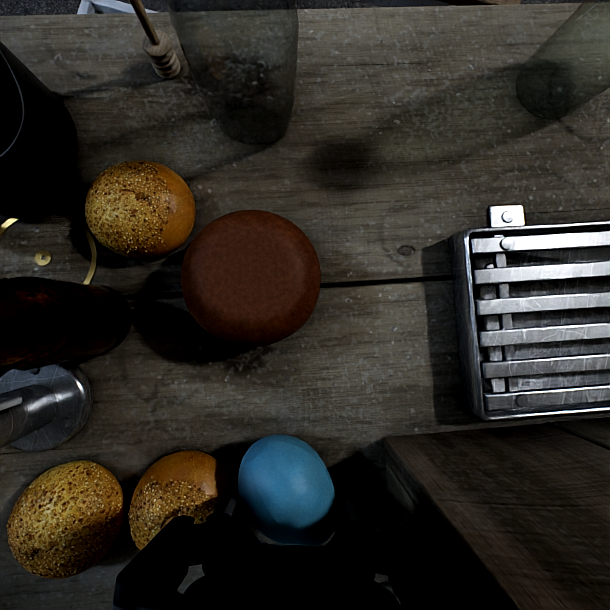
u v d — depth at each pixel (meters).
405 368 0.261
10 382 0.236
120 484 0.247
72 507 0.214
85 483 0.223
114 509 0.227
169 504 0.214
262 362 0.256
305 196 0.264
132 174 0.225
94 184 0.228
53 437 0.235
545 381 0.260
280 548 0.108
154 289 0.255
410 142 0.270
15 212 0.254
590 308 0.244
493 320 0.261
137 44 0.264
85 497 0.219
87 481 0.224
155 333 0.254
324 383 0.257
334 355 0.259
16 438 0.204
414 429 0.259
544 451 0.215
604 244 0.245
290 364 0.257
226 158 0.263
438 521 0.164
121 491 0.238
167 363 0.253
